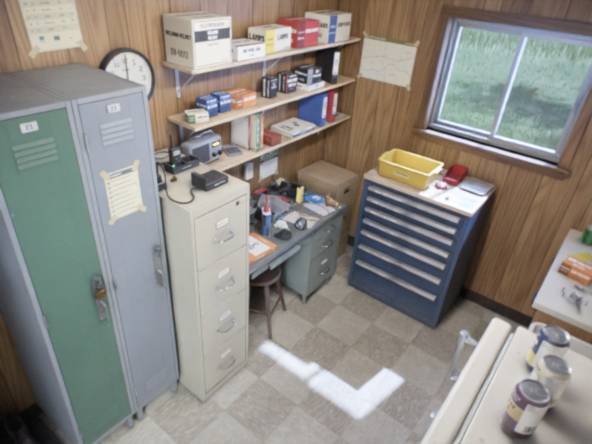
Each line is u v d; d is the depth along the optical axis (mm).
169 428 2496
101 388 2173
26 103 1472
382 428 2579
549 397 865
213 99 2443
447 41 2974
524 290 3271
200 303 2248
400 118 3344
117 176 1787
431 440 910
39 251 1646
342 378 2858
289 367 2904
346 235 3933
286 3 2853
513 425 903
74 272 1800
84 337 1968
